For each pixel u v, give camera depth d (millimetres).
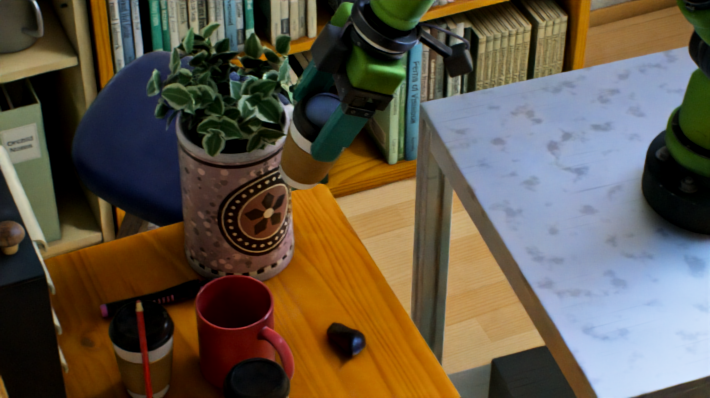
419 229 2358
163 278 1908
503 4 3105
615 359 1883
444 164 2183
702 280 1977
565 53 3160
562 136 2171
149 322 1711
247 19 2781
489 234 2075
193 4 2716
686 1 1848
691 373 1868
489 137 2168
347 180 3110
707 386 1882
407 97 3052
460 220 3085
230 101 1759
